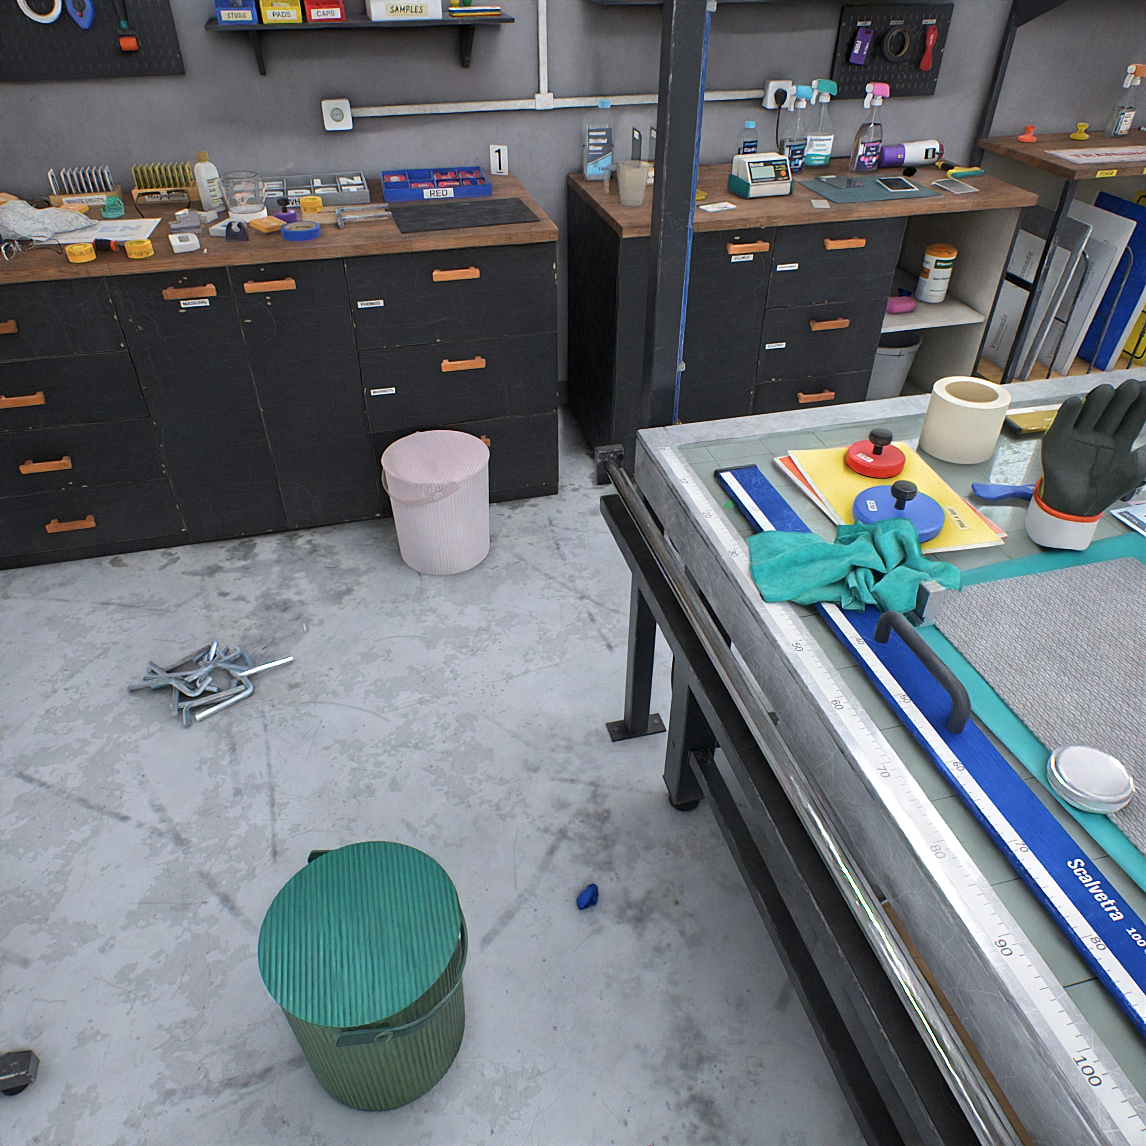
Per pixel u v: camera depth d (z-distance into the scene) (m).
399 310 2.481
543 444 2.860
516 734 2.143
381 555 2.732
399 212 2.553
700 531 1.276
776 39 2.948
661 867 1.847
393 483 2.497
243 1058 1.541
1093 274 3.346
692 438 1.484
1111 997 0.735
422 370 2.604
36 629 2.453
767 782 1.104
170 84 2.603
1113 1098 0.663
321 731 2.150
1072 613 1.110
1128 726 0.957
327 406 2.597
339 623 2.474
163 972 1.665
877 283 2.865
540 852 1.876
